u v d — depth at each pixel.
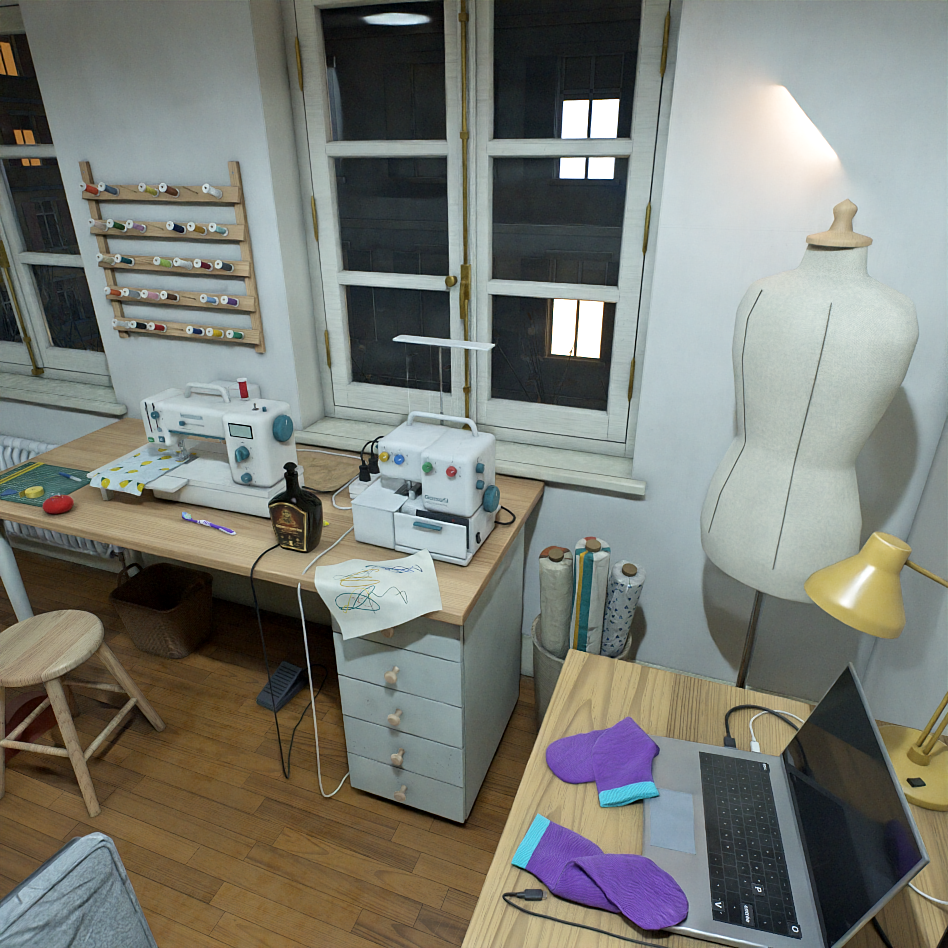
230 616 2.636
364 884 1.669
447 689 1.580
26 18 1.984
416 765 1.734
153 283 2.222
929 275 1.472
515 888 0.911
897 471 1.659
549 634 1.844
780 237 1.541
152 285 2.226
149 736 2.096
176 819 1.834
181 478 1.816
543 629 1.857
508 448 2.111
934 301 1.488
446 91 1.794
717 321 1.662
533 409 2.085
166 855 1.740
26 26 1.994
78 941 0.789
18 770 1.982
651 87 1.628
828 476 1.289
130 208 2.131
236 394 2.225
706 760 1.082
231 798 1.893
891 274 1.495
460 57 1.736
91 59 1.965
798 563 1.338
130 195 2.075
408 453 1.557
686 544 1.938
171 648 2.378
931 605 1.484
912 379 1.566
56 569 2.940
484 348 1.547
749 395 1.339
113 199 2.101
